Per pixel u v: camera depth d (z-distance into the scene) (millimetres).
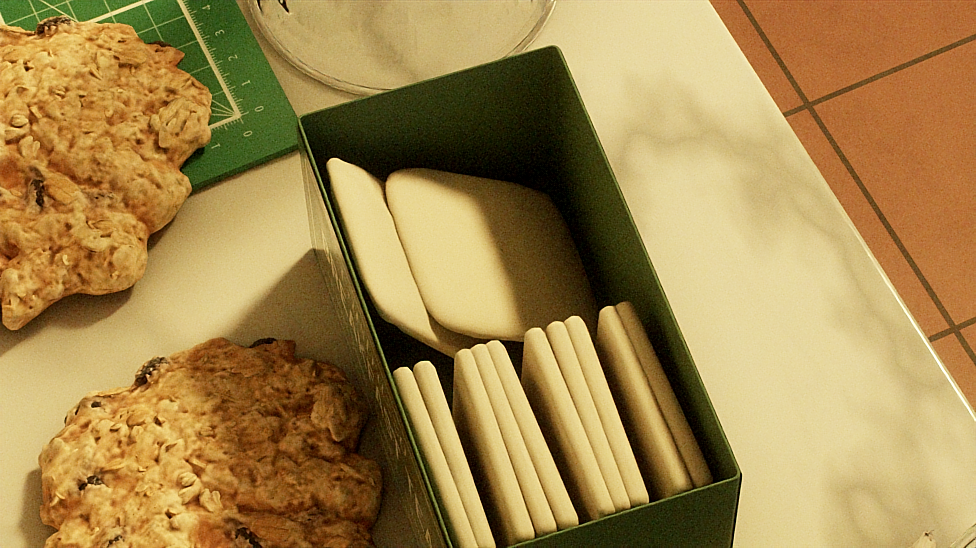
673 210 756
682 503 643
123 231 739
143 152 752
